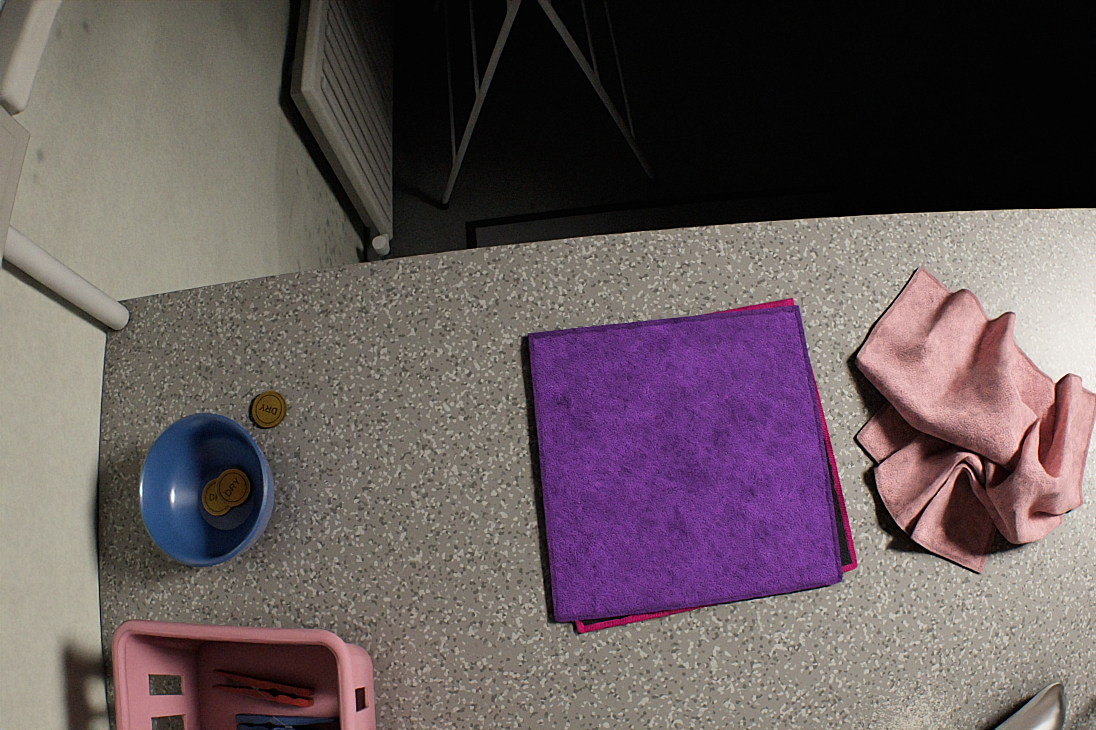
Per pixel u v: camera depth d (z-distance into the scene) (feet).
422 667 1.501
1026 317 1.622
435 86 5.440
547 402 1.629
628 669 1.476
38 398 1.448
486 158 5.228
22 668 1.226
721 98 5.264
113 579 1.585
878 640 1.449
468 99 5.384
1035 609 1.428
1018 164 4.997
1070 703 1.351
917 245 1.692
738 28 5.448
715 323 1.654
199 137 2.391
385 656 1.511
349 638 1.526
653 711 1.447
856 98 5.216
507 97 5.367
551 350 1.660
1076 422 1.527
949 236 1.694
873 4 5.484
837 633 1.462
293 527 1.600
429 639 1.517
